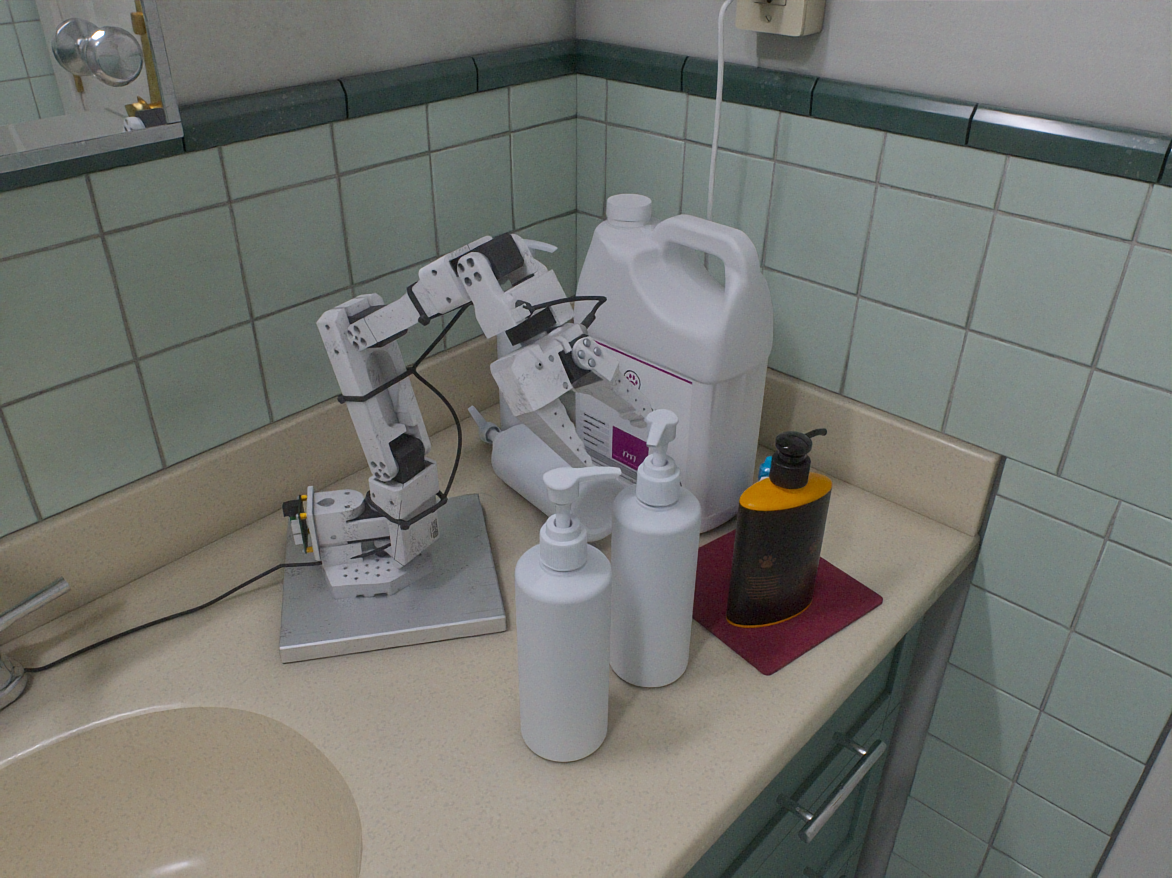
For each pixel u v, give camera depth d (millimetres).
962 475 908
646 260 848
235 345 867
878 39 822
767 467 901
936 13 781
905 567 887
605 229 871
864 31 828
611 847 635
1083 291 777
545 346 631
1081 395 812
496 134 1006
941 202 830
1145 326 755
